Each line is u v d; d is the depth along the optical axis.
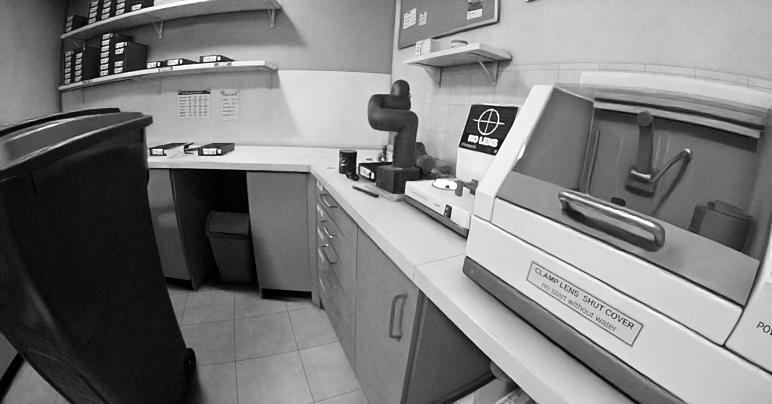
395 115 0.921
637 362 0.205
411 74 1.670
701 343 0.145
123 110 1.726
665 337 0.182
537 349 0.319
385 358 0.747
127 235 0.642
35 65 1.102
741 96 0.220
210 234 1.610
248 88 1.823
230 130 1.893
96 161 0.483
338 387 1.093
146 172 0.729
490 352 0.350
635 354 0.210
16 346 0.323
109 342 0.488
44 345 0.345
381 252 0.717
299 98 1.884
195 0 1.367
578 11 0.704
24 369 0.528
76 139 0.391
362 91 1.913
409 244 0.620
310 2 1.699
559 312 0.308
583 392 0.240
